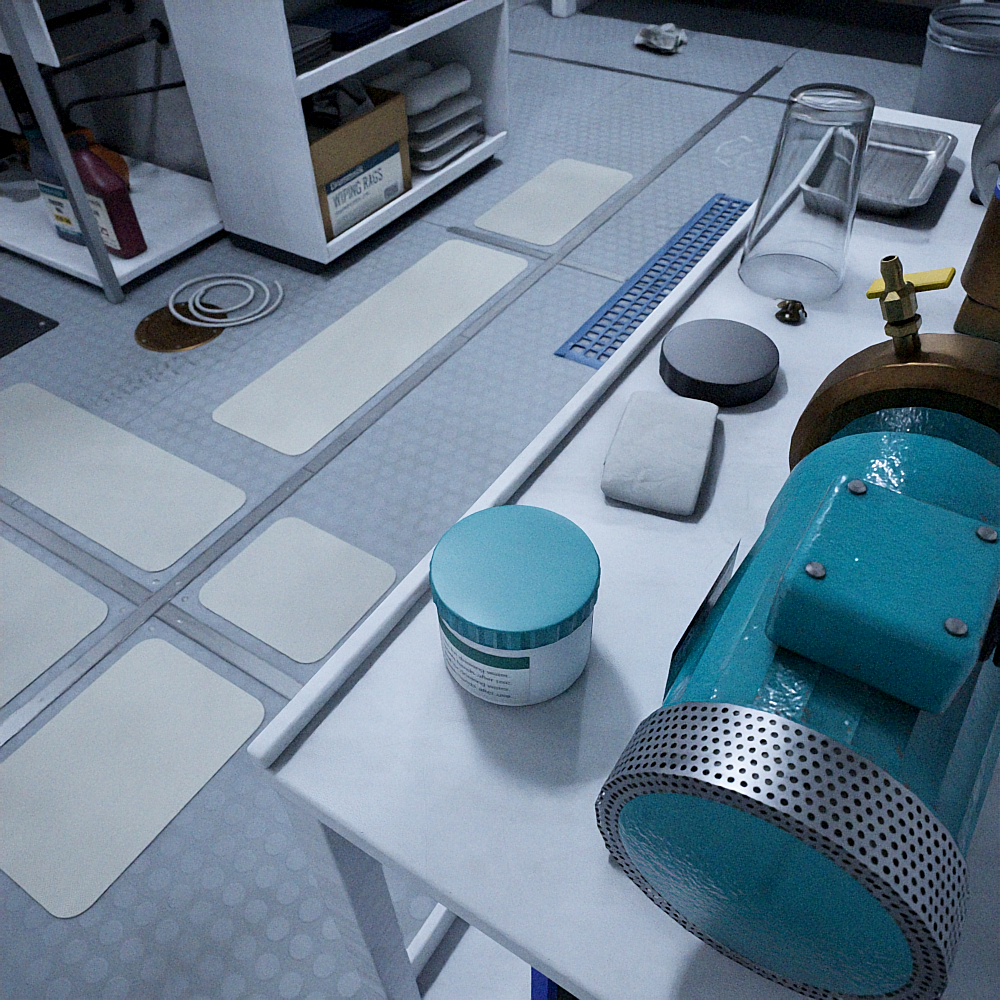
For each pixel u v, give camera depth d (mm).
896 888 236
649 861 306
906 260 746
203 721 1072
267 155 1691
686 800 267
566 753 420
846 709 270
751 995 342
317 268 1841
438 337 1666
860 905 246
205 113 1716
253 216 1830
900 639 256
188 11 1574
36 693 1110
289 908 910
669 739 278
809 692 275
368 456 1425
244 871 940
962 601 260
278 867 942
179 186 2069
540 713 436
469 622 394
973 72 2175
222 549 1280
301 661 1133
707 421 563
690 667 320
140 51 1978
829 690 275
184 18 1590
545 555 422
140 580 1243
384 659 462
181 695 1100
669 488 530
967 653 248
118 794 1006
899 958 253
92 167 1711
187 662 1137
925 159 881
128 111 2136
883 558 273
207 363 1626
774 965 301
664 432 559
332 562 1256
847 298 705
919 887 241
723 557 507
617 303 1731
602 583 496
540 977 524
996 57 2131
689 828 275
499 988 743
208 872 940
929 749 269
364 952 581
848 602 262
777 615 279
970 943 354
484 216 2021
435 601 417
